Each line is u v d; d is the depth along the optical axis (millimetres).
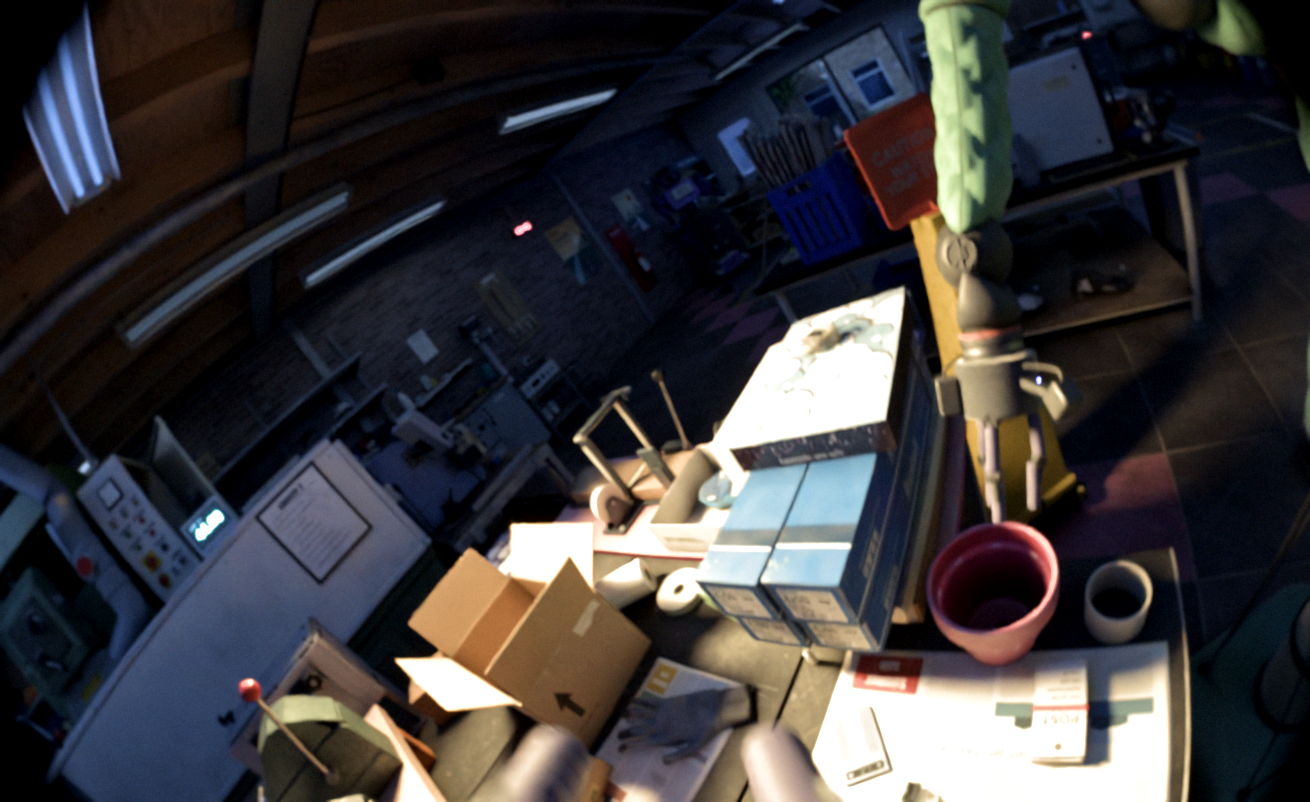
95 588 952
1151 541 893
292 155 1460
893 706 459
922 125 846
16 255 606
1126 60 3376
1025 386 336
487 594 884
